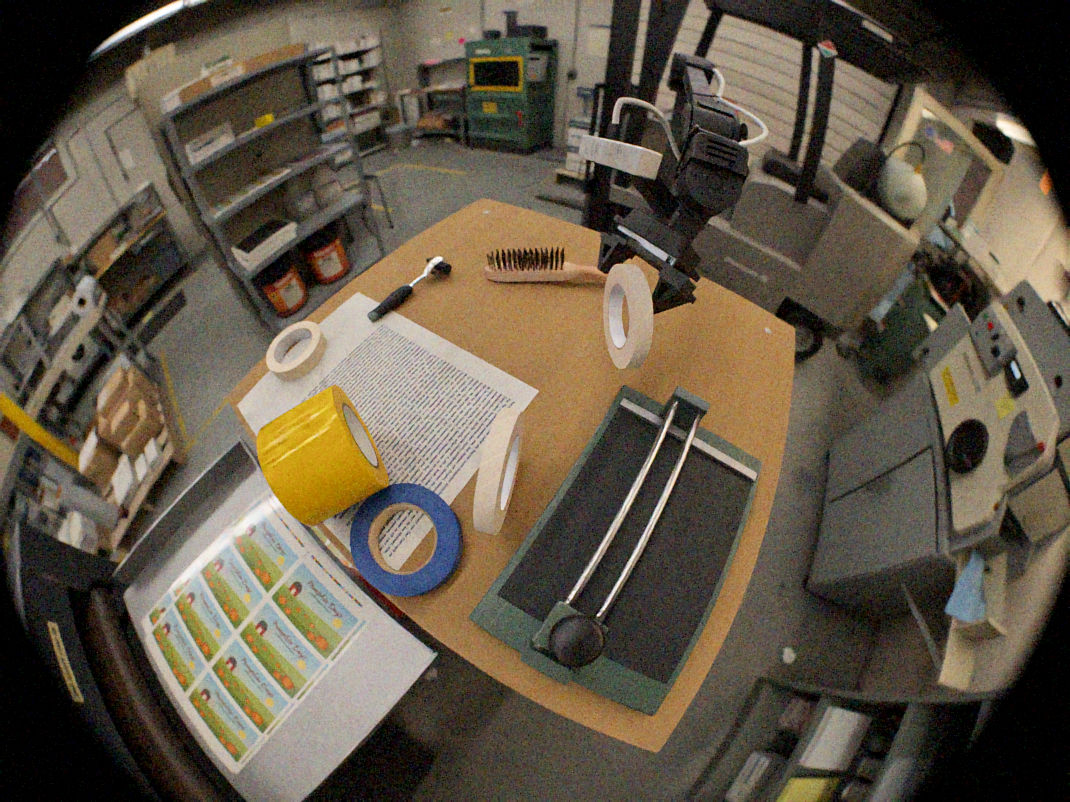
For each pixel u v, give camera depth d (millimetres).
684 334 526
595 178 1777
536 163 3300
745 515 343
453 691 859
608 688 244
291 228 1330
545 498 376
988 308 360
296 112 913
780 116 1940
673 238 301
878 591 673
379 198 2806
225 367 1606
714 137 212
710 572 307
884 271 957
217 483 456
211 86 499
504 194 2744
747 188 1225
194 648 247
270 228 1319
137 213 1548
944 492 481
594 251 648
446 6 2354
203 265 2426
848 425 1486
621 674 252
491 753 720
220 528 411
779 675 816
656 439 349
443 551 315
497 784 637
